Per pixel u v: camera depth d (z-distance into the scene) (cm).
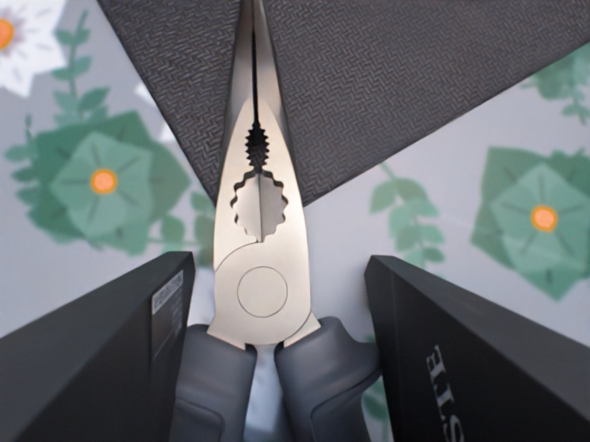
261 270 10.4
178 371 9.6
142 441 6.7
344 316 12.1
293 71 13.0
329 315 12.0
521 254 12.5
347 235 12.4
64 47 13.0
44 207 12.2
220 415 9.4
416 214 12.6
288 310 10.3
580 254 12.6
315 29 13.2
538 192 12.9
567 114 13.3
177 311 9.1
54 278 11.9
